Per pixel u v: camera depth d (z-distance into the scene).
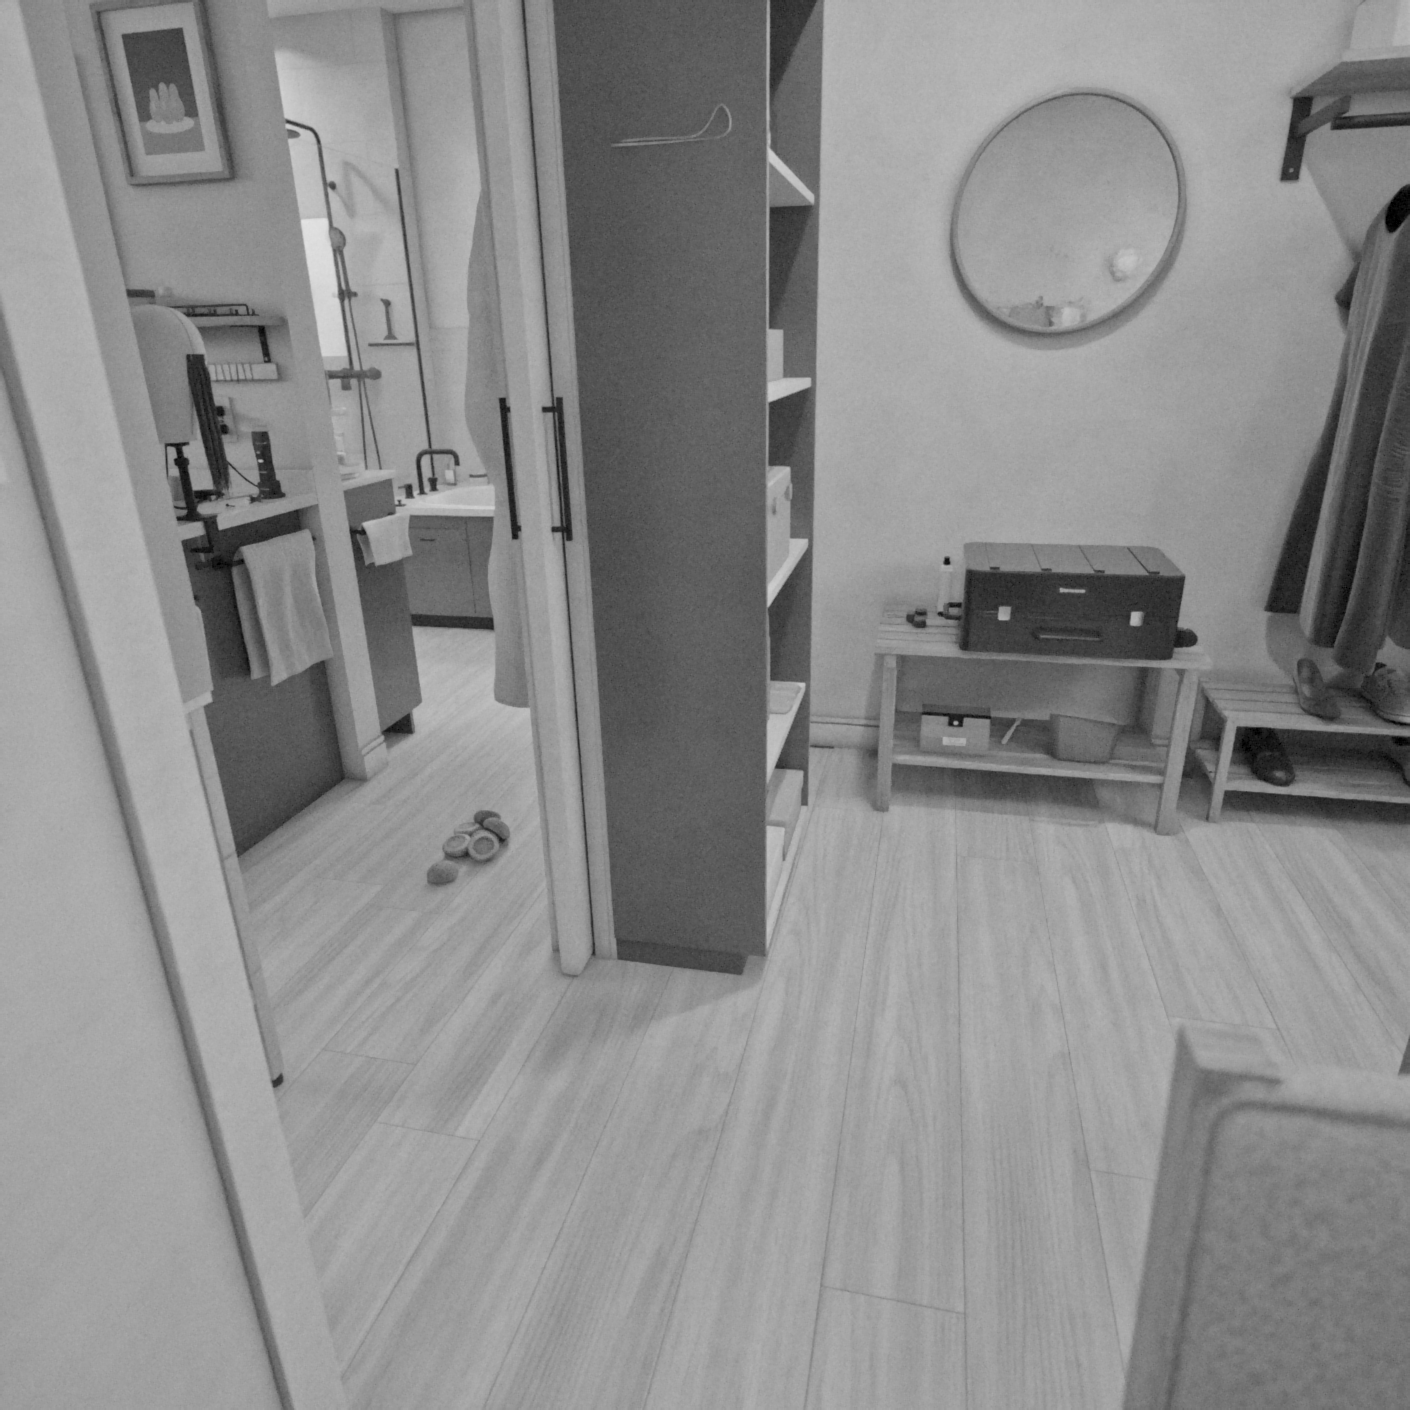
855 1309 1.283
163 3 2.194
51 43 1.127
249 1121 0.902
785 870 2.195
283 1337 0.974
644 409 1.583
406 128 4.376
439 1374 1.213
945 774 2.838
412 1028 1.829
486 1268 1.350
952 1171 1.491
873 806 2.654
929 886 2.263
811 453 2.172
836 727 3.016
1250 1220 0.421
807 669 2.359
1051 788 2.737
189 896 0.808
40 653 0.673
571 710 1.812
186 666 1.395
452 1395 1.188
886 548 2.793
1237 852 2.381
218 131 2.267
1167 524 2.597
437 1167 1.518
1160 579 2.211
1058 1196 1.444
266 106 2.292
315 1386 1.035
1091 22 2.247
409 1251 1.378
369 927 2.150
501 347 1.610
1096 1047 1.743
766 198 1.429
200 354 2.060
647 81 1.410
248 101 2.246
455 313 4.628
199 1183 0.862
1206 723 2.762
